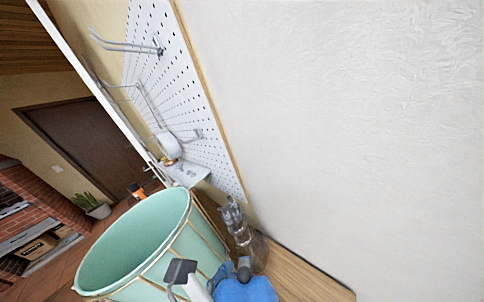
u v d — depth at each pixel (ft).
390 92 0.321
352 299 0.894
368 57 0.314
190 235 0.777
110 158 7.853
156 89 1.122
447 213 0.369
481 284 0.399
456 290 0.464
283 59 0.438
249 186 1.128
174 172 1.550
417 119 0.315
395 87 0.311
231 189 1.264
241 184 1.154
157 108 1.389
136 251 0.941
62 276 4.339
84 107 6.819
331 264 0.960
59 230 5.847
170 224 1.205
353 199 0.552
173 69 0.781
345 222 0.650
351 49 0.325
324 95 0.419
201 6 0.519
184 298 0.710
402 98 0.313
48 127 5.934
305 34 0.367
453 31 0.225
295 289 1.025
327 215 0.707
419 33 0.250
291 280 1.081
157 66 0.889
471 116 0.260
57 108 6.099
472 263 0.388
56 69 5.634
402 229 0.483
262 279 0.398
